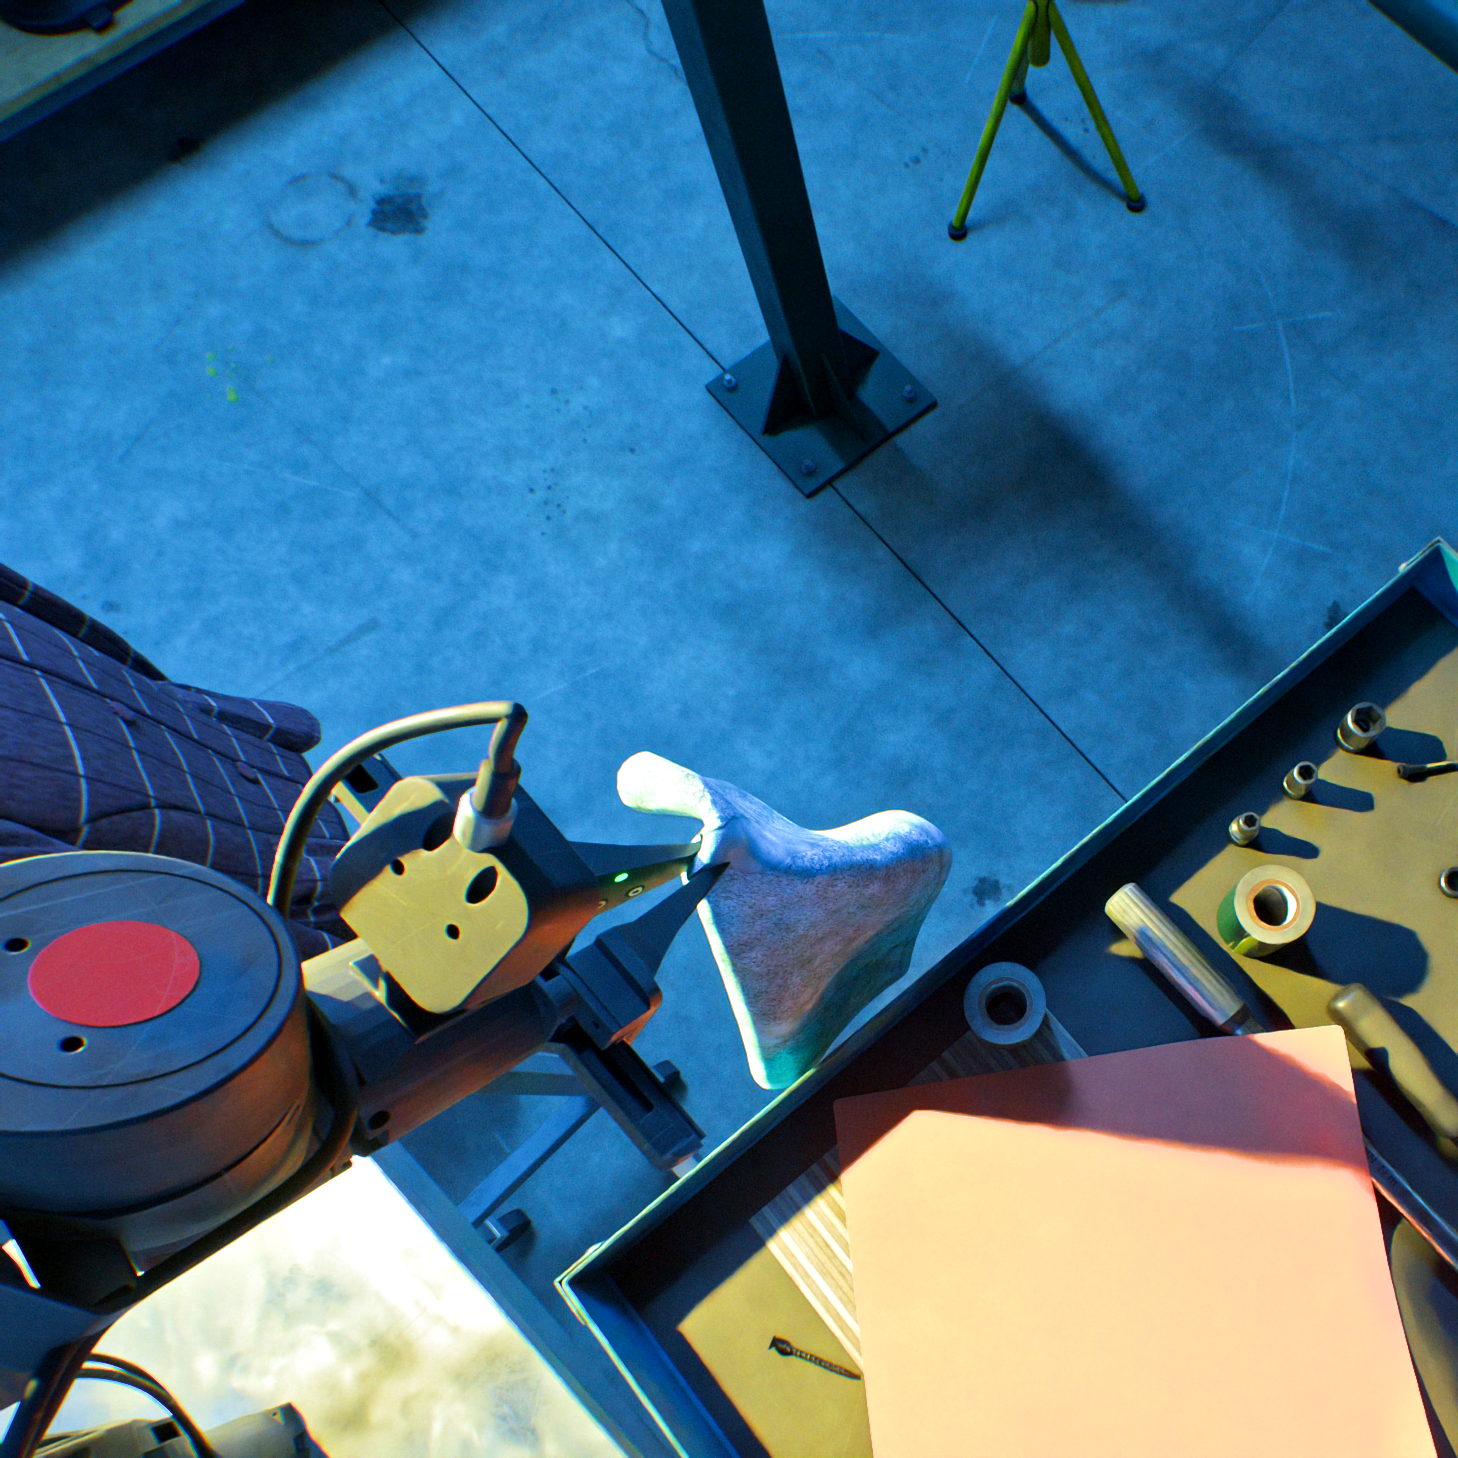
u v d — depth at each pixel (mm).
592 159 1725
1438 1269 532
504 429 1599
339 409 1609
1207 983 540
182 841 865
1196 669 1498
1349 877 582
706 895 377
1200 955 548
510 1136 1343
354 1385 578
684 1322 527
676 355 1631
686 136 1735
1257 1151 544
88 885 176
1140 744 1470
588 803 1452
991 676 1496
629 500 1569
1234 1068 545
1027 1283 529
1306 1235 535
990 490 1570
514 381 1620
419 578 1538
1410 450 1584
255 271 1673
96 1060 162
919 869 463
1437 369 1619
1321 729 603
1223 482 1572
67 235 1691
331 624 1521
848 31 1789
